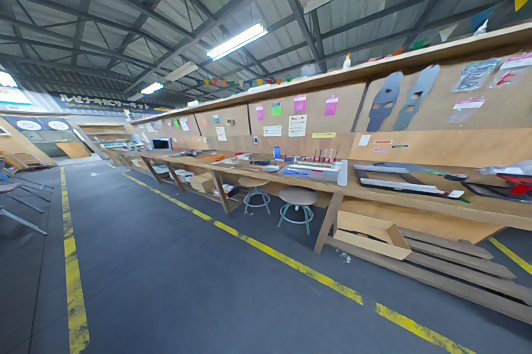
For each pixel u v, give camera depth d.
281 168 0.796
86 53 3.200
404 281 0.678
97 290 0.696
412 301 0.600
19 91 3.361
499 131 0.579
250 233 1.042
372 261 0.728
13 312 0.621
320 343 0.494
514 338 0.486
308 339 0.504
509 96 0.526
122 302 0.641
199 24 2.705
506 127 0.566
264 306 0.605
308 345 0.490
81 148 5.616
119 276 0.762
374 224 0.926
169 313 0.594
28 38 2.749
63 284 0.732
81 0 2.062
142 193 1.855
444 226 0.875
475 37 0.446
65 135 6.340
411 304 0.590
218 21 1.921
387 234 0.881
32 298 0.673
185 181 2.028
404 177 0.564
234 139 1.480
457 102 0.584
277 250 0.884
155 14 1.780
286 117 1.040
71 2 2.126
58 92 3.792
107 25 2.451
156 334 0.533
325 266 0.769
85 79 4.124
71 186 2.249
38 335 0.544
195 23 2.686
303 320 0.555
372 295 0.627
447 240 0.820
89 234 1.105
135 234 1.083
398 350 0.471
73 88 3.997
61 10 2.057
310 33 2.412
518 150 0.580
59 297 0.672
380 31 2.748
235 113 1.301
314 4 1.427
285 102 0.984
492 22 2.490
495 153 0.616
